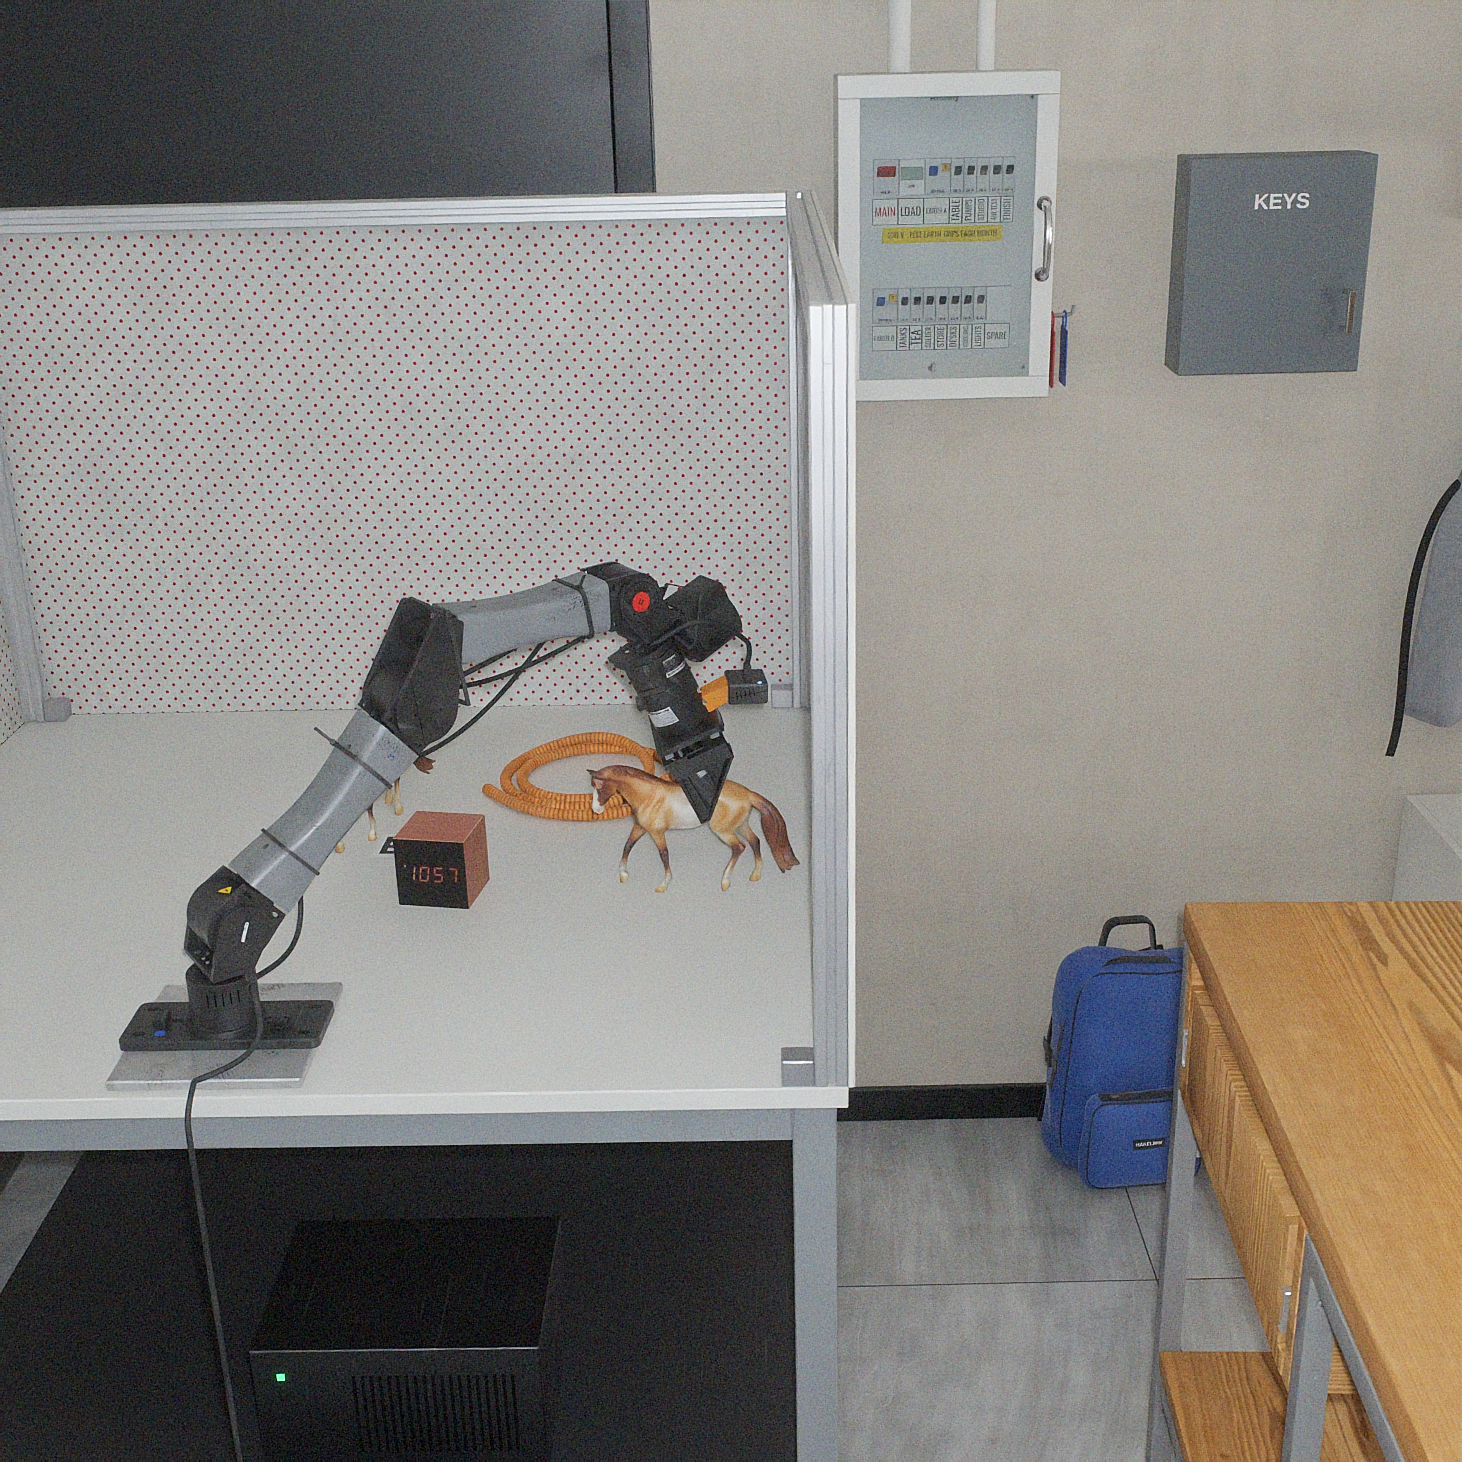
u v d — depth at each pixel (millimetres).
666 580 2502
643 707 1913
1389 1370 1152
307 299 2367
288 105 2557
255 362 2398
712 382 2402
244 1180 2643
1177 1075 1802
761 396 2409
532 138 2574
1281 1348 1412
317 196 2602
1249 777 2935
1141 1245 2822
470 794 2279
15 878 2082
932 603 2825
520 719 2521
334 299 2367
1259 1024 1546
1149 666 2865
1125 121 2568
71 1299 2403
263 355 2394
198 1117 1664
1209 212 2529
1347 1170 1349
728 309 2368
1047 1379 2550
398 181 2595
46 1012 1794
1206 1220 2876
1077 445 2736
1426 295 2658
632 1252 2468
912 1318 2676
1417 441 2736
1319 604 2829
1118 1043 2888
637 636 1872
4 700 2491
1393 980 1611
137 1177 2656
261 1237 2517
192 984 1689
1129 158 2586
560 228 2332
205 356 2395
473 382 2405
